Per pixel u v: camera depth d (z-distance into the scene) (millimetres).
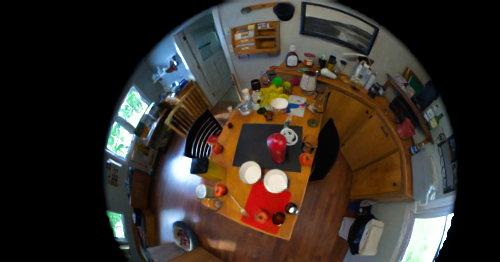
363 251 665
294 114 690
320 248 1270
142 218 931
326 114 1020
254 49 622
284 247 1294
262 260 1244
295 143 638
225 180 598
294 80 707
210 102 1761
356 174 1302
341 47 434
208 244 1284
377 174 862
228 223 1378
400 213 615
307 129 663
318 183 1490
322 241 1295
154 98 962
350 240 933
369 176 999
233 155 632
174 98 1025
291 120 681
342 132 1178
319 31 331
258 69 978
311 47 560
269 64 886
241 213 554
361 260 853
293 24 324
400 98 444
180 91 1048
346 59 541
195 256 909
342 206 1402
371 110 687
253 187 584
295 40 520
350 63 563
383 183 740
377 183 832
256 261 1239
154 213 1351
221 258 1232
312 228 1348
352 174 1507
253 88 737
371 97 628
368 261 731
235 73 1048
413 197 404
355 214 1362
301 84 671
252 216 548
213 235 1326
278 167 606
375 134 788
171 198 1454
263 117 692
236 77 1121
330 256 1225
